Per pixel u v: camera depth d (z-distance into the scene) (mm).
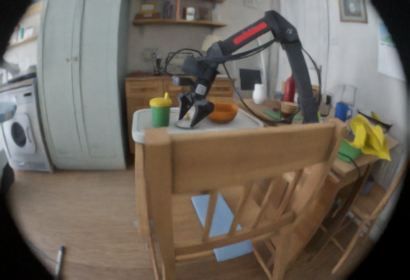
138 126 626
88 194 1260
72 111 1303
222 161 255
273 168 291
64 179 1357
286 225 454
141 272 746
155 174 219
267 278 725
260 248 940
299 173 332
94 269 678
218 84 1679
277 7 1876
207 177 257
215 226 500
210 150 243
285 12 1811
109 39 1200
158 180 224
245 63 2118
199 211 558
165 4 1530
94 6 1063
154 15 1548
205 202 598
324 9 1167
